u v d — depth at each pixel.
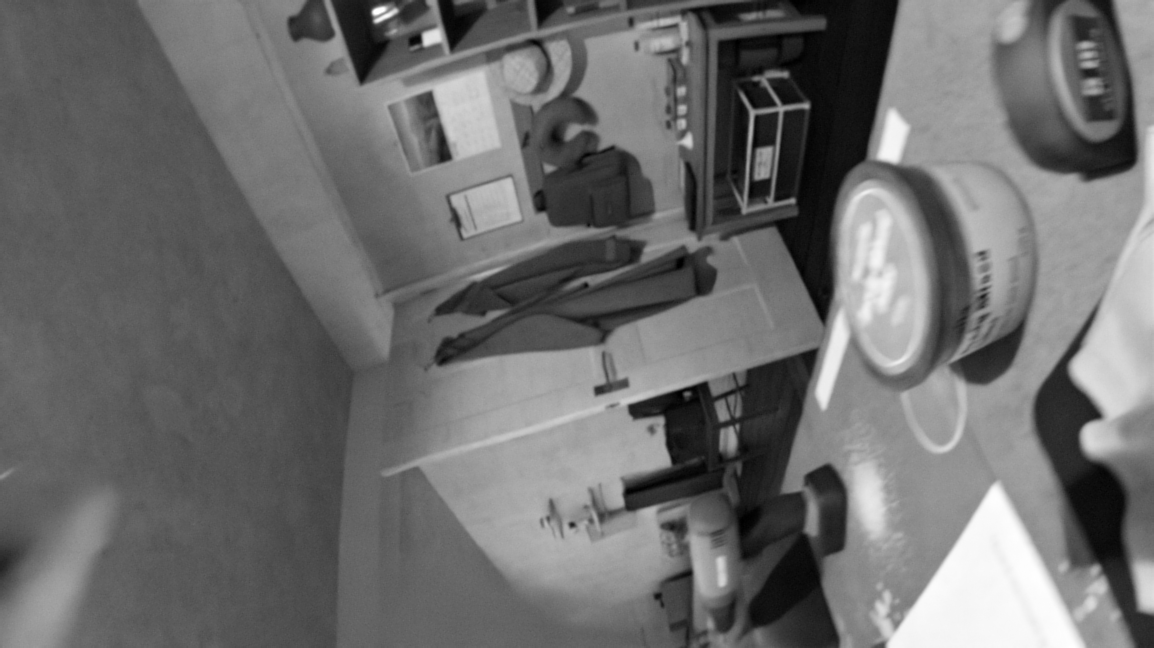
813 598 0.740
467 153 1.994
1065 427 0.260
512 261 2.448
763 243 2.510
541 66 1.702
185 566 1.157
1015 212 0.263
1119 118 0.177
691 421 3.115
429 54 1.457
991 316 0.268
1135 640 0.218
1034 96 0.181
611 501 4.495
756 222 2.276
